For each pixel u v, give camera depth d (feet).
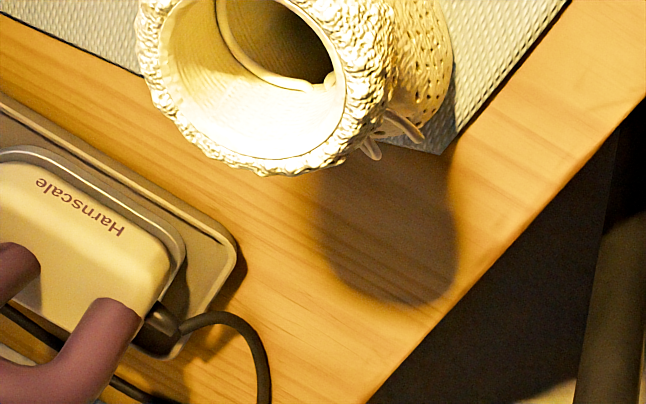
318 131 0.984
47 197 1.498
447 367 2.380
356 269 1.527
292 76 1.179
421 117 1.192
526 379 2.467
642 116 1.813
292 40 1.200
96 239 1.495
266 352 1.701
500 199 1.371
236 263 1.598
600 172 3.177
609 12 1.170
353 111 0.945
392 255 1.489
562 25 1.197
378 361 1.631
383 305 1.554
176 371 1.805
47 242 1.500
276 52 1.163
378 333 1.593
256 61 1.118
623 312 1.430
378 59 0.928
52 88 1.499
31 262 1.520
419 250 1.468
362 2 0.919
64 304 1.574
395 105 1.141
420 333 1.566
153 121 1.477
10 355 1.921
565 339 2.618
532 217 1.372
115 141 1.523
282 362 1.704
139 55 0.994
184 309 1.677
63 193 1.516
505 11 1.197
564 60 1.222
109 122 1.504
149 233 1.552
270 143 1.016
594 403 1.307
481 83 1.262
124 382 1.855
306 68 1.218
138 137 1.504
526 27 1.201
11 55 1.485
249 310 1.653
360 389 1.684
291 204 1.490
